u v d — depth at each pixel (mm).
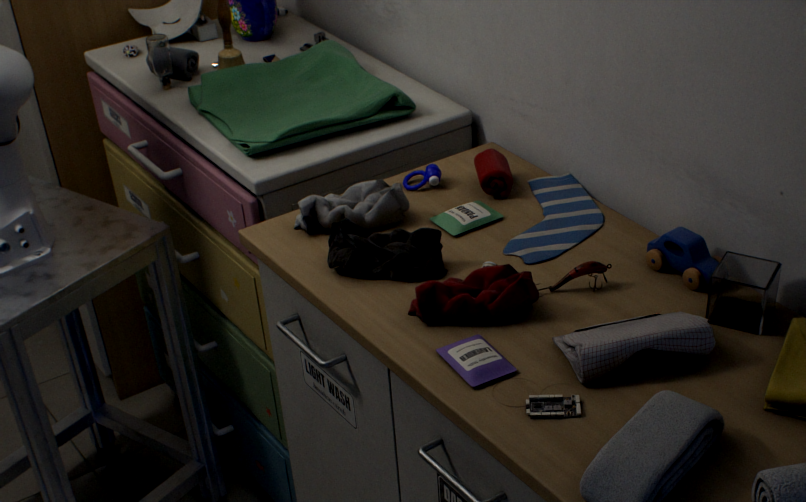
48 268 2058
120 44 2392
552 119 1961
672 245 1732
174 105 2150
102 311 2745
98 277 2069
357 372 1740
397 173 2084
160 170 2131
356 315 1665
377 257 1720
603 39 1780
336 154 1985
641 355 1579
